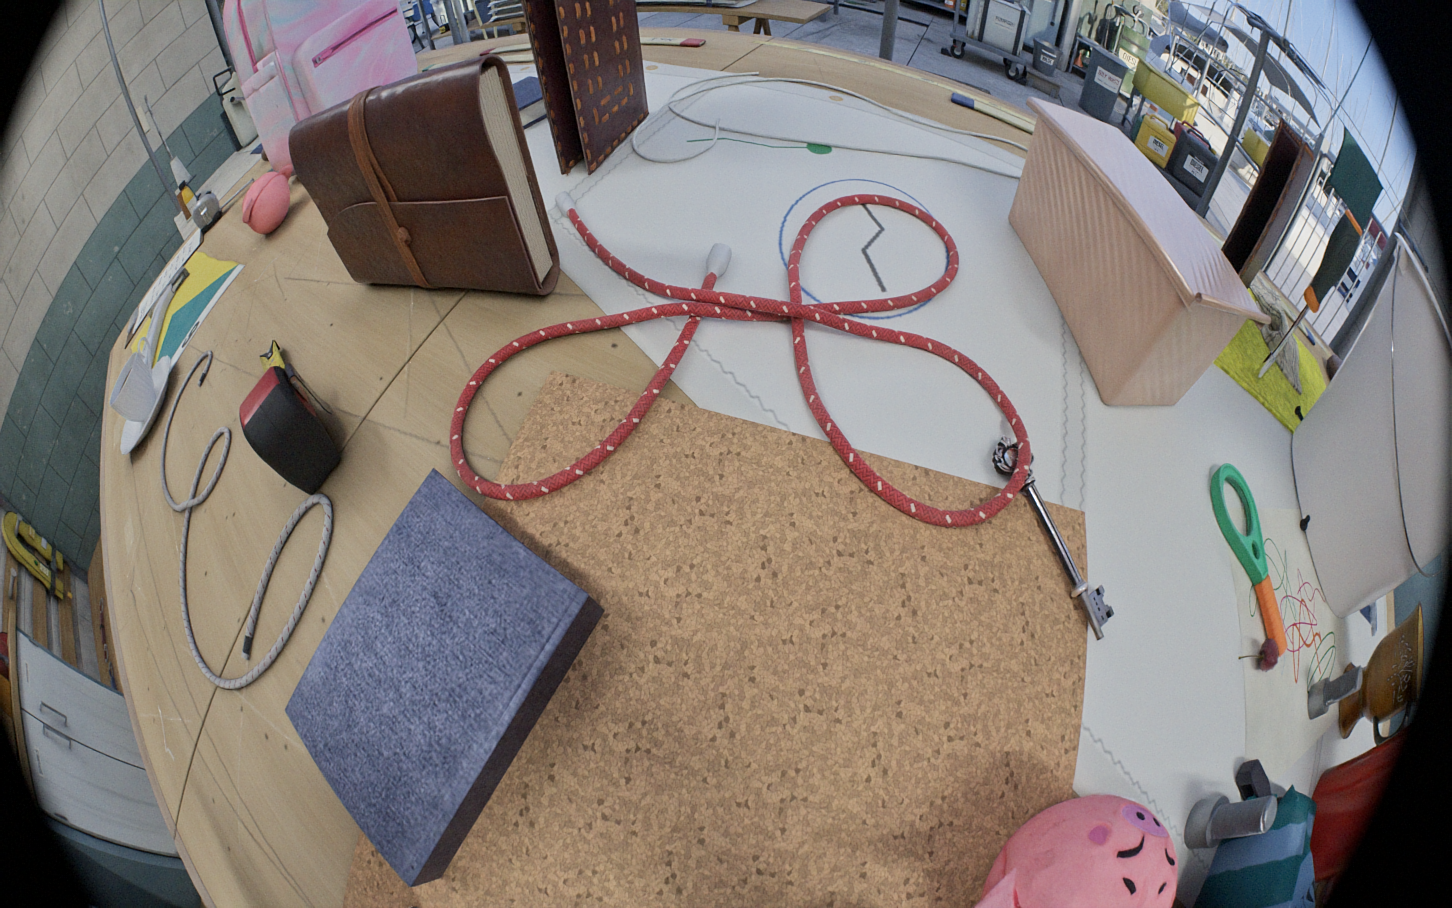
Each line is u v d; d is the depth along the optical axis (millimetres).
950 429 249
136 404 275
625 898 140
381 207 262
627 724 180
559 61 334
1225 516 187
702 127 444
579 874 145
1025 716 165
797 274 297
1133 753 142
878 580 207
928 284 309
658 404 263
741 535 222
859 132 433
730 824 157
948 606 197
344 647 168
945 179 386
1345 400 116
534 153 443
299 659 191
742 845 152
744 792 164
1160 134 1821
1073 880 77
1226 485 207
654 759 173
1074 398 255
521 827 155
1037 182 294
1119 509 213
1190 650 160
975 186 382
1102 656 174
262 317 363
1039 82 2689
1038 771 150
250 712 168
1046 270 304
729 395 268
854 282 311
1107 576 195
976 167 400
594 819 159
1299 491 179
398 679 163
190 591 204
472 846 148
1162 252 170
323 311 347
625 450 249
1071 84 3048
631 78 407
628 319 292
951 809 149
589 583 214
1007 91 2594
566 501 236
